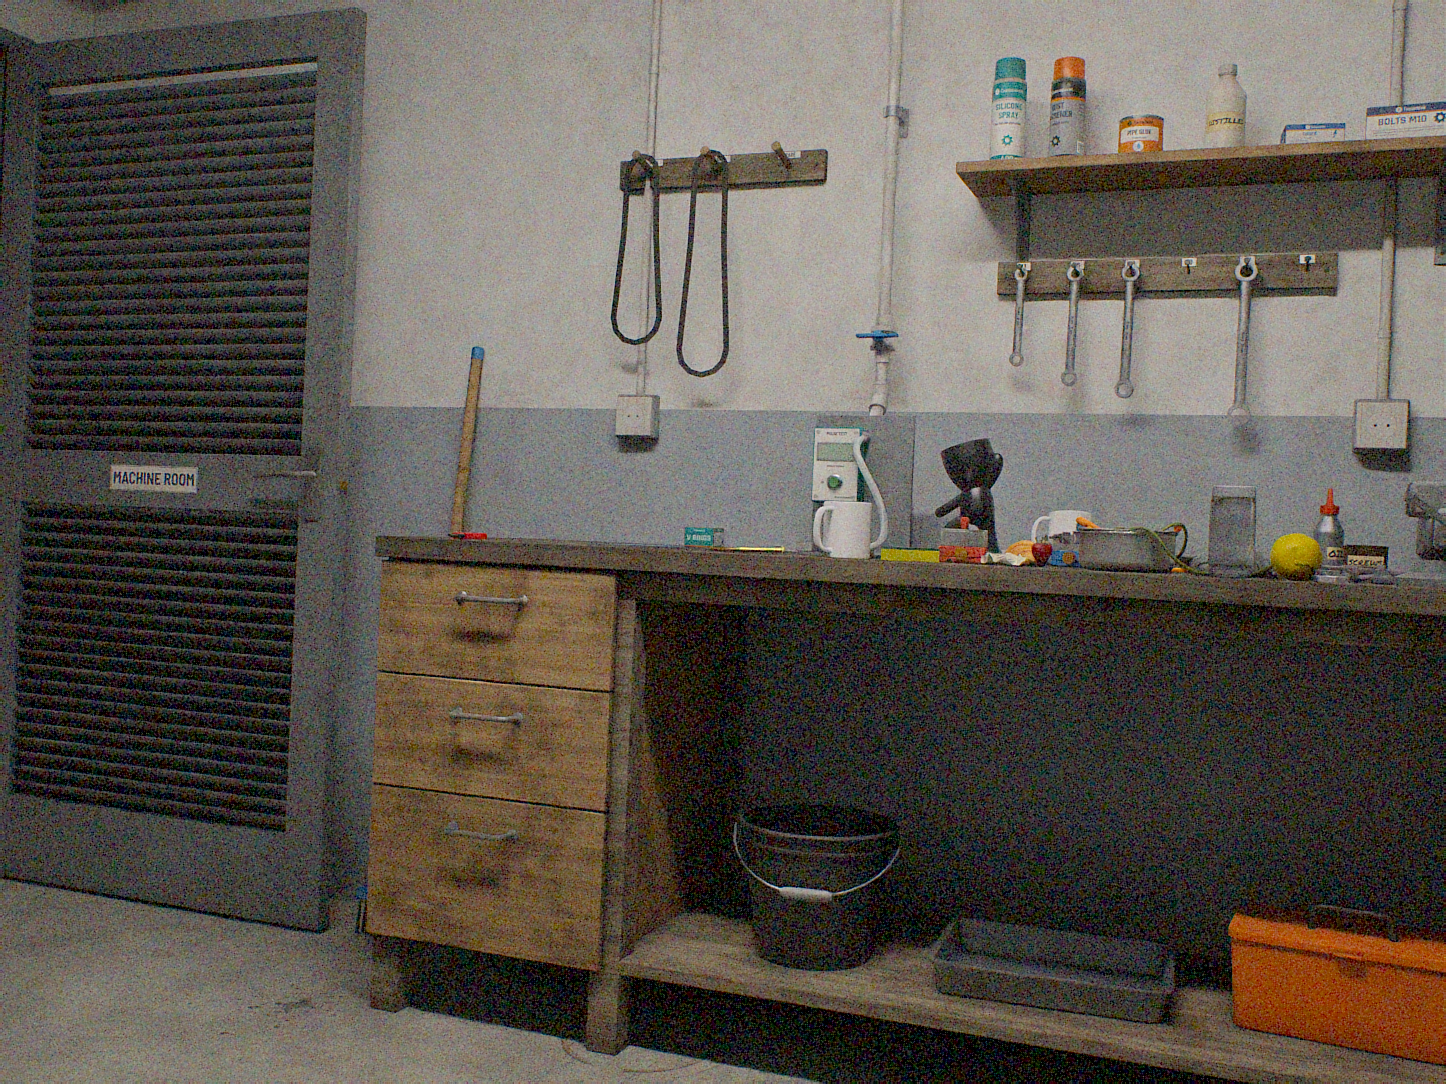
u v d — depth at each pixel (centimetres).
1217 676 265.8
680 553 238.6
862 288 291.9
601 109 314.3
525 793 249.8
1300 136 248.7
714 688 288.7
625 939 247.2
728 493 302.3
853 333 292.5
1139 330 271.6
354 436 337.4
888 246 280.6
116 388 333.2
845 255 293.3
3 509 342.5
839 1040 257.9
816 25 296.1
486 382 324.3
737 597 238.4
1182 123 269.2
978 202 283.3
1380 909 255.2
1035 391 278.8
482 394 324.7
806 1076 240.2
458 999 271.0
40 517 338.6
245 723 317.0
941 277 285.9
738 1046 252.7
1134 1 272.6
